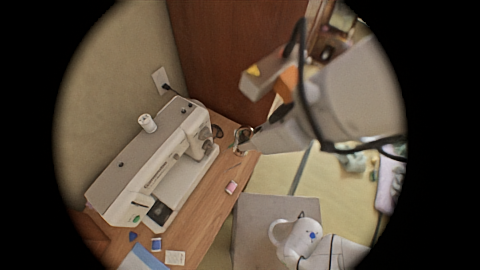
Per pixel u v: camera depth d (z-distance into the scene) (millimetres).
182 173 577
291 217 761
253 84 149
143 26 477
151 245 520
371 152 1542
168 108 458
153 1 452
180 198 534
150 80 624
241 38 464
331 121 119
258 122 740
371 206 1260
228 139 746
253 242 703
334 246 370
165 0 487
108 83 472
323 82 118
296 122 157
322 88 118
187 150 553
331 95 111
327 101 116
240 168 677
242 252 681
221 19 446
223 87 684
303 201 801
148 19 477
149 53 555
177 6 479
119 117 574
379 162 1483
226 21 443
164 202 525
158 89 679
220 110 836
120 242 515
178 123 433
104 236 501
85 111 442
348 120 107
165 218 495
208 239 540
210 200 608
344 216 1227
